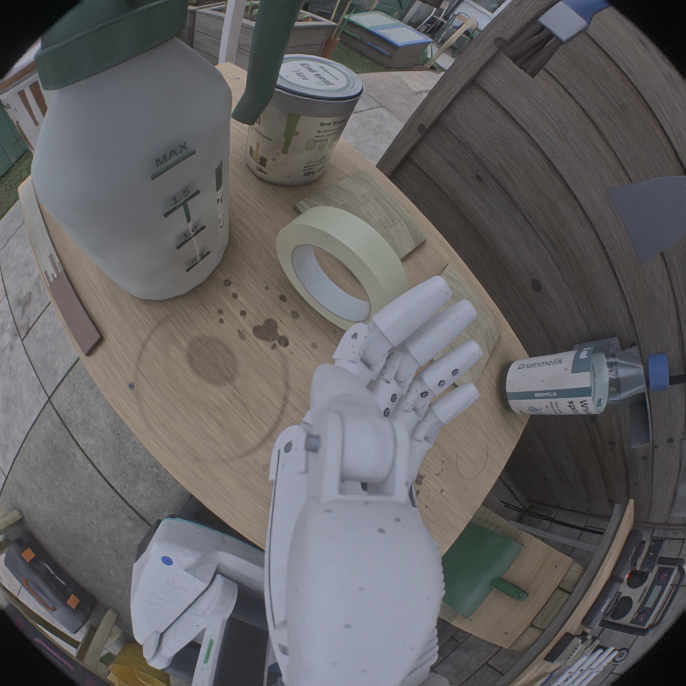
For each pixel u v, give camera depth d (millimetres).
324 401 52
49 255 171
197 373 228
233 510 216
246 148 256
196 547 476
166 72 59
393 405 109
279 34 92
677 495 146
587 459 697
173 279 187
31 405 574
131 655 344
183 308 231
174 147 86
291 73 164
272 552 61
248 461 230
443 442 300
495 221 488
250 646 317
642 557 216
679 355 273
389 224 294
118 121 59
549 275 472
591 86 150
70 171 60
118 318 206
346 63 1420
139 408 203
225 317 244
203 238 174
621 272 328
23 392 562
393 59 1480
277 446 88
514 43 86
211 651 261
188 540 489
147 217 109
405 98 1530
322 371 68
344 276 290
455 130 394
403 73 1650
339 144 322
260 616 407
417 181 549
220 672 211
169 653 276
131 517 674
